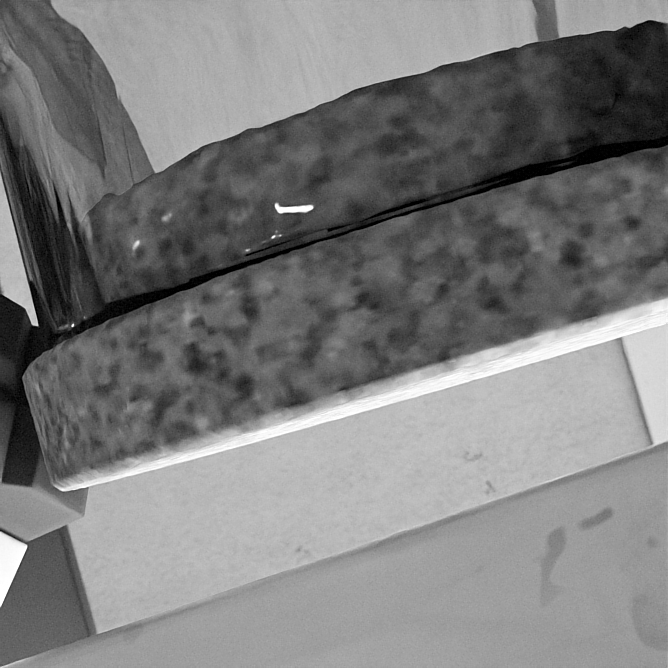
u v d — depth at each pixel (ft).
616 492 0.229
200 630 0.274
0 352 0.461
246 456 4.435
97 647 0.292
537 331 0.317
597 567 0.222
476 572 0.237
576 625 0.219
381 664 0.239
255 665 0.257
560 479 0.242
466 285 0.318
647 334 4.510
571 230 0.319
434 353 0.318
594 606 0.219
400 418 4.473
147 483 4.410
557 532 0.232
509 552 0.236
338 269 0.322
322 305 0.323
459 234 0.318
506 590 0.231
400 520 4.449
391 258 0.320
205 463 4.426
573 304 0.317
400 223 0.320
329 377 0.323
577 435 4.504
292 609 0.261
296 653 0.252
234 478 4.428
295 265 0.325
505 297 0.317
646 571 0.216
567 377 4.516
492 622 0.229
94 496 4.397
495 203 0.318
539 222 0.319
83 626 14.007
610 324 0.320
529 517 0.238
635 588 0.216
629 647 0.212
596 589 0.220
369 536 4.440
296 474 4.440
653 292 0.320
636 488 0.227
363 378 0.321
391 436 4.467
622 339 4.508
